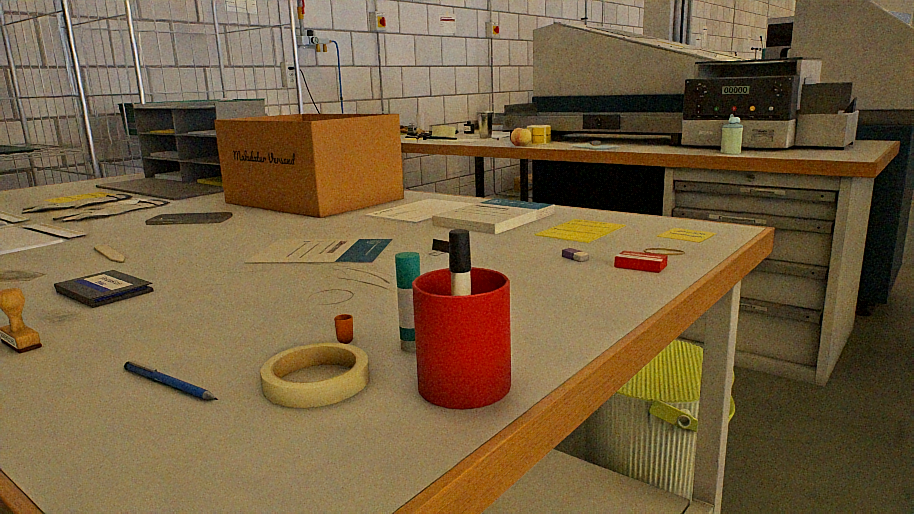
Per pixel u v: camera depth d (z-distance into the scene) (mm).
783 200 2064
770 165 2010
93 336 718
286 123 1322
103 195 1726
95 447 491
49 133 2969
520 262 951
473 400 525
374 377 592
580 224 1176
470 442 480
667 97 2937
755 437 1817
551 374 586
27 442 501
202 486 438
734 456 1730
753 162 2039
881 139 2462
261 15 3748
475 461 455
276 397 546
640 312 732
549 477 1322
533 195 3519
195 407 548
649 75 2975
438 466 451
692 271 878
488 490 470
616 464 1415
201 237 1188
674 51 2884
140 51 3238
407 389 567
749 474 1650
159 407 550
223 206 1499
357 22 4327
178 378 605
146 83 3164
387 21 4542
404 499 416
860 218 2215
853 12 2424
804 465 1680
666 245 1017
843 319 2241
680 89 2902
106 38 3104
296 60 3059
